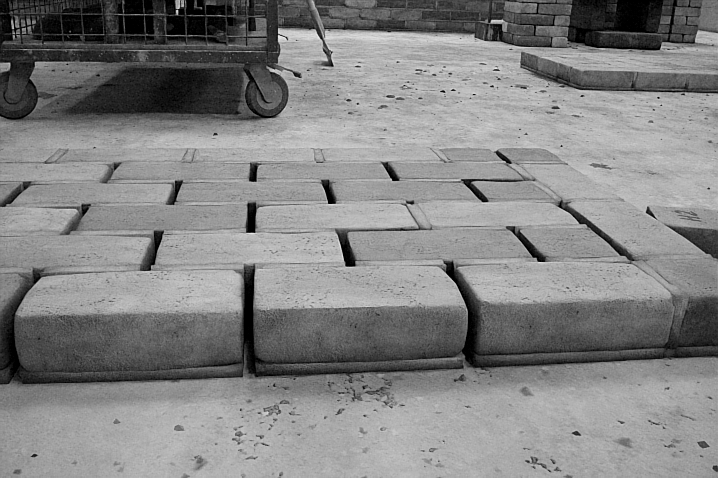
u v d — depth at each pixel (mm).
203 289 708
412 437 613
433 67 3128
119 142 1608
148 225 878
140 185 1039
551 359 737
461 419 641
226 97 2217
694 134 1925
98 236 838
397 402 663
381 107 2108
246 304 791
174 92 2280
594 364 740
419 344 707
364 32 4908
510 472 573
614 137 1843
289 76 2707
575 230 913
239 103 2124
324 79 2659
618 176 1469
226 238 845
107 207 939
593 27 4482
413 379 702
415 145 1671
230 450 588
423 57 3504
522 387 694
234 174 1110
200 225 885
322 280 739
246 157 1212
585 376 717
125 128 1749
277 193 1022
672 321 740
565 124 1985
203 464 570
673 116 2181
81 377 674
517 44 4289
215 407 646
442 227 911
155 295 692
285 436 609
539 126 1943
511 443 609
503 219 945
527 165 1226
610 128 1956
